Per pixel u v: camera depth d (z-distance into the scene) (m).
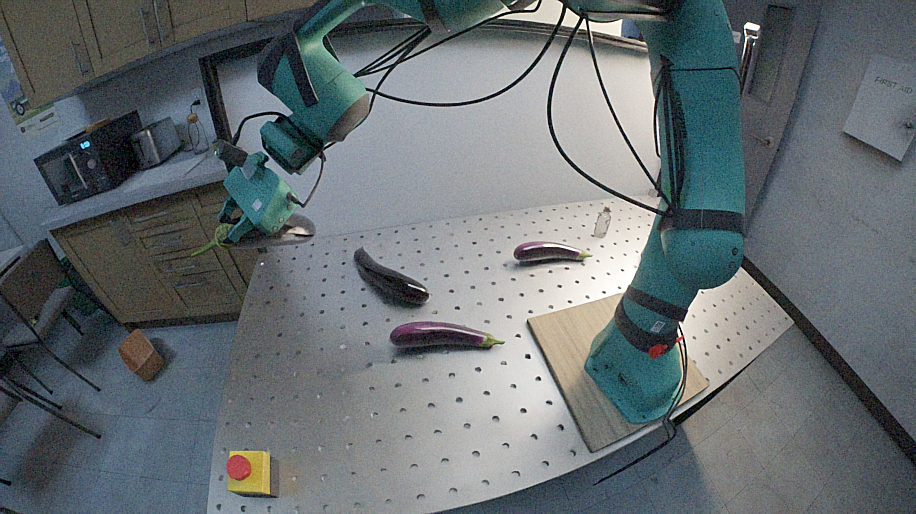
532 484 0.385
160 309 1.184
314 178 0.760
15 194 0.829
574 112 0.837
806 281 1.280
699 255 0.266
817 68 0.948
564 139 0.886
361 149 0.753
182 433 0.894
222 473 0.341
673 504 0.762
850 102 0.818
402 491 0.375
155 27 0.682
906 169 0.599
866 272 0.866
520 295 0.722
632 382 0.452
